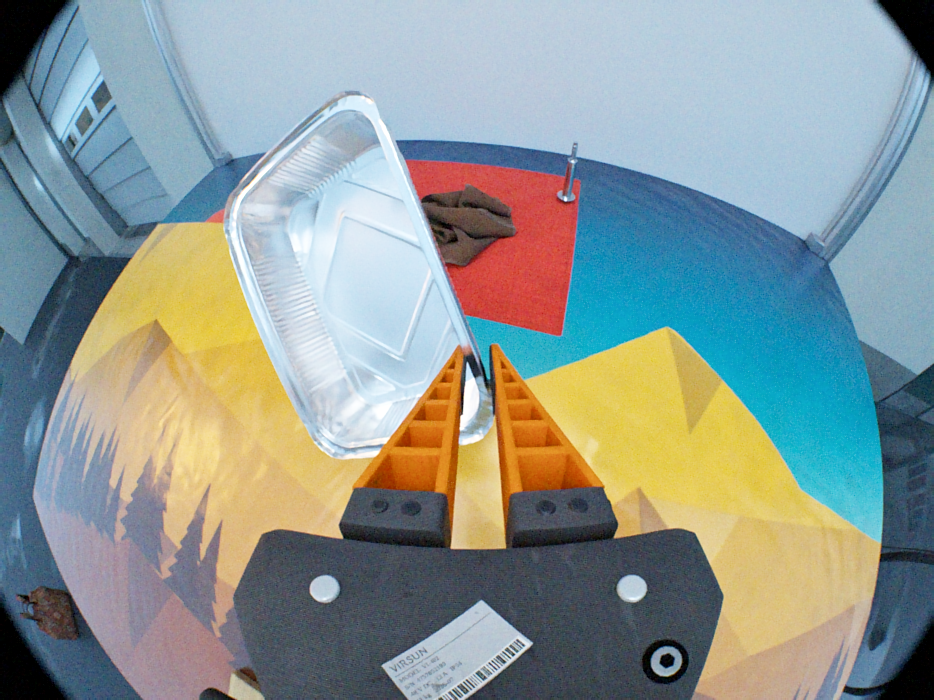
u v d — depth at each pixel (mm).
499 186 532
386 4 360
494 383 137
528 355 367
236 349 391
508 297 407
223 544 261
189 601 214
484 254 446
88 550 204
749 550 231
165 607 200
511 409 117
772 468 272
